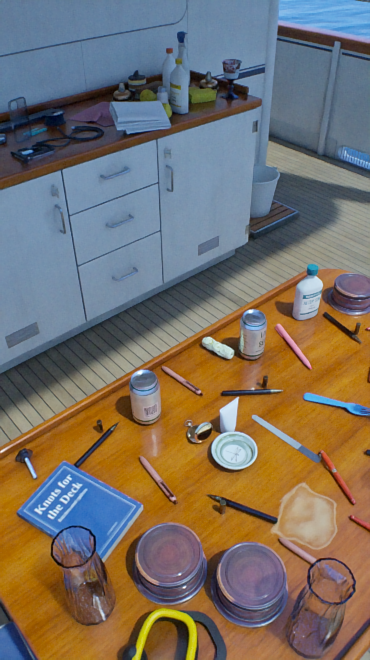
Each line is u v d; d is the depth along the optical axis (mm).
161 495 1051
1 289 2055
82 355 2451
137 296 2600
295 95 4169
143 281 2574
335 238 3224
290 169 4001
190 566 878
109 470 1097
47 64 2282
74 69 2376
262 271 2958
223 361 1342
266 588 848
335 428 1174
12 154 1962
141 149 2167
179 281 2879
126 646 838
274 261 3034
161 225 2466
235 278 2909
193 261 2750
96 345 2503
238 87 2526
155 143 2199
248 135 2548
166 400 1244
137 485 1069
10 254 2004
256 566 876
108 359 2429
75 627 860
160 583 856
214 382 1287
